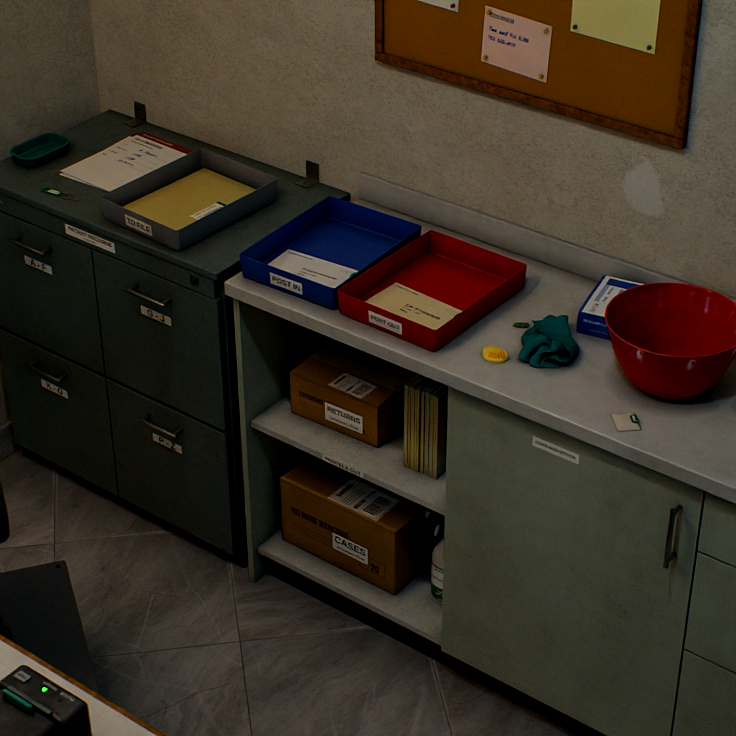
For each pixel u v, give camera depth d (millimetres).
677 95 3339
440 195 3881
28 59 4244
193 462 4120
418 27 3679
